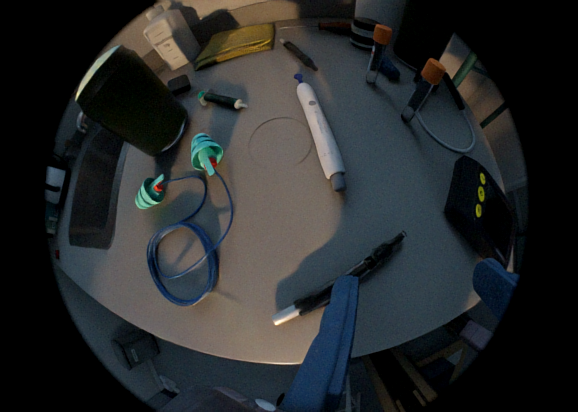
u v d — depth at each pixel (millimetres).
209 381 833
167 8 116
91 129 307
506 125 195
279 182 138
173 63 207
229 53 184
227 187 144
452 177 113
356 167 132
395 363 346
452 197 102
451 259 103
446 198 114
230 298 124
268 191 138
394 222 119
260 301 121
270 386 792
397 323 100
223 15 184
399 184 125
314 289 118
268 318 117
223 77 184
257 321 118
